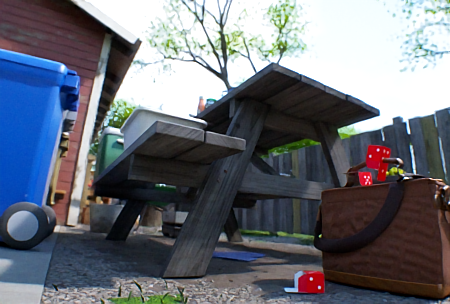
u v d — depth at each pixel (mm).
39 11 3310
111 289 659
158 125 686
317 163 3514
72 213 3001
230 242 2413
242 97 1185
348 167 1440
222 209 987
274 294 699
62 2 3499
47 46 3279
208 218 950
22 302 448
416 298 623
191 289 721
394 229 712
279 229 3889
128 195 2035
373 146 839
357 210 828
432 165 2302
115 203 14460
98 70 3548
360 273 773
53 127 1334
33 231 1041
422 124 2448
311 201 3480
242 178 1066
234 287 784
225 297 673
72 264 925
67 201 3017
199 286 768
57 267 833
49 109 1212
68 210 3000
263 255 1523
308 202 3520
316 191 1320
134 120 1048
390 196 739
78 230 2574
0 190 1051
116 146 1892
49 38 3312
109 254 1246
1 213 1035
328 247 875
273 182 1192
